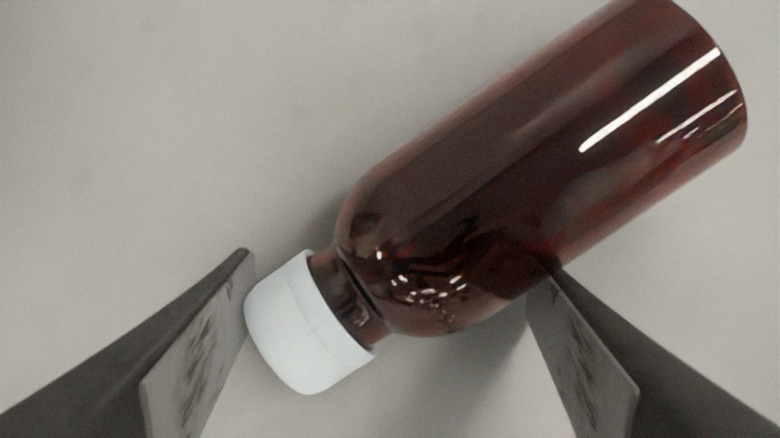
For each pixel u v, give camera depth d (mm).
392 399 149
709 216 160
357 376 149
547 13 170
